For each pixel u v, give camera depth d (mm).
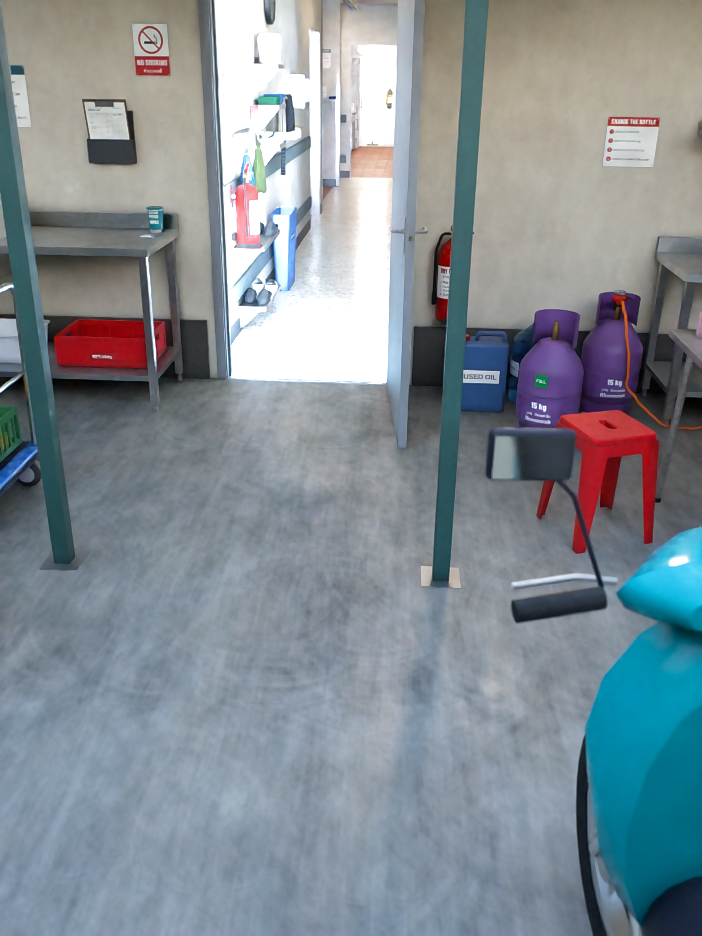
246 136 5621
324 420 4566
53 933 1832
